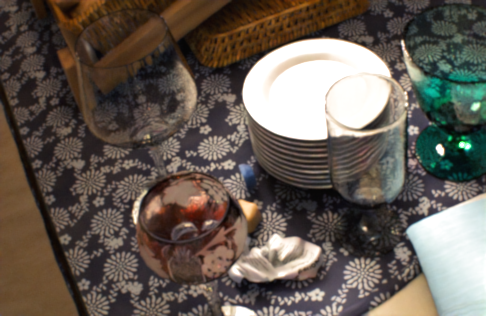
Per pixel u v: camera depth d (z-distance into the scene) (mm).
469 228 698
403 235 741
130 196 828
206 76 951
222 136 872
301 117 763
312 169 762
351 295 702
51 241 823
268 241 733
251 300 714
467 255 680
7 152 2167
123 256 772
